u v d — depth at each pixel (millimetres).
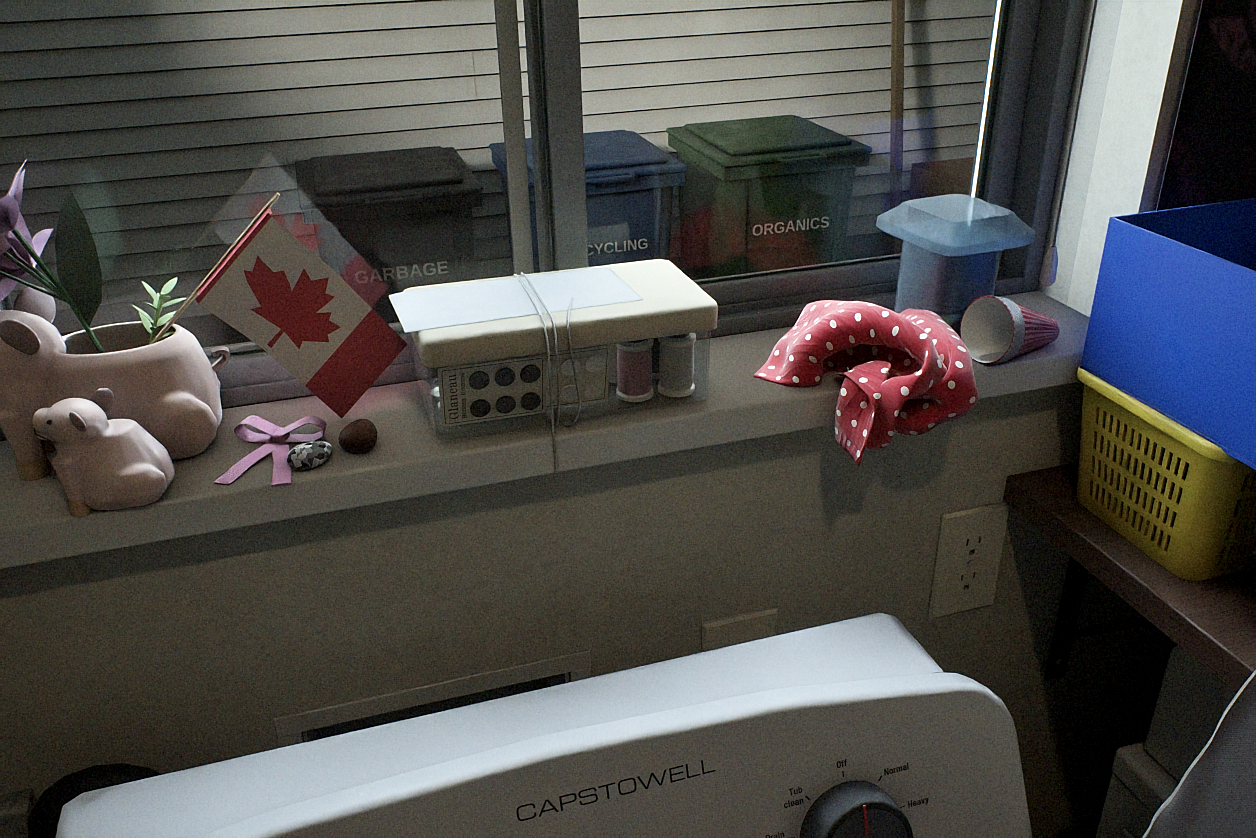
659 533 829
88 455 637
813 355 780
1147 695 1120
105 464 639
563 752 626
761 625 899
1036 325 814
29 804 749
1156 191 828
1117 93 833
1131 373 775
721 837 659
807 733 668
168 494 671
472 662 830
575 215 803
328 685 798
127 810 626
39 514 653
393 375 811
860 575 915
